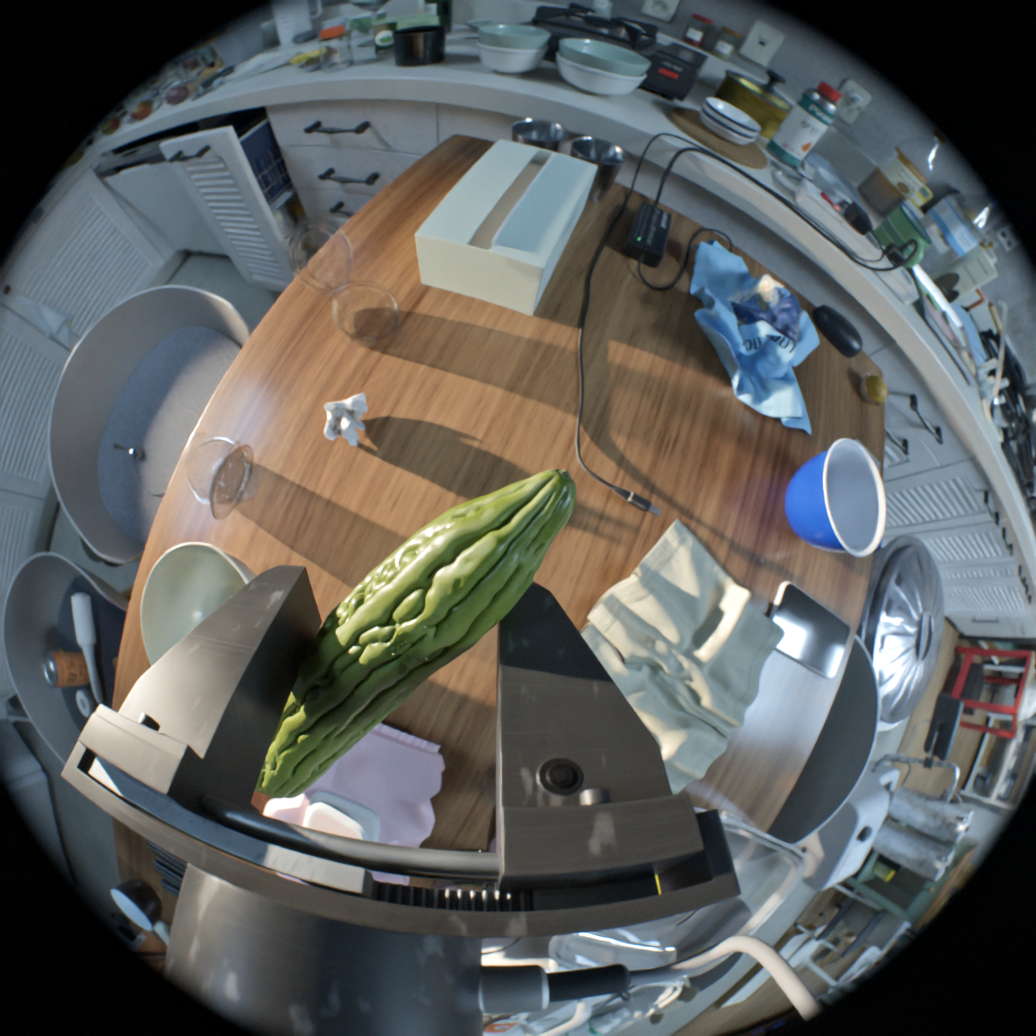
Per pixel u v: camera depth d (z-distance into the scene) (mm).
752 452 377
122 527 501
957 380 374
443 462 339
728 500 366
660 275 395
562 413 356
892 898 674
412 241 366
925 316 366
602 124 349
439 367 349
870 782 922
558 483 84
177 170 422
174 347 550
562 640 98
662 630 332
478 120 407
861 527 319
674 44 308
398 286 356
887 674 545
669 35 333
